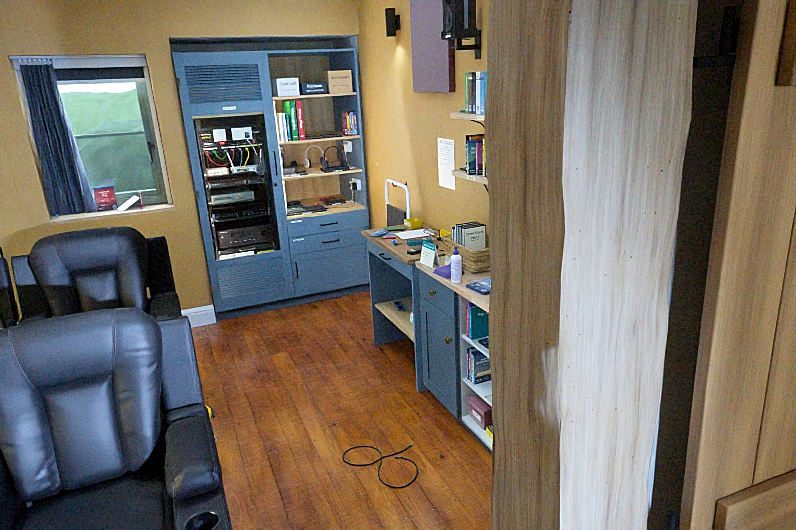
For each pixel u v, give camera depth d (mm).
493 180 832
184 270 4469
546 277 754
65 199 4078
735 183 780
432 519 2482
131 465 2155
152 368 2158
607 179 707
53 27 3751
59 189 4037
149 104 4255
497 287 879
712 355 858
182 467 1893
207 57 4111
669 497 1052
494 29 769
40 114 3876
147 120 4296
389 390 3511
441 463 2831
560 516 837
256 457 2953
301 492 2686
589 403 800
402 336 4181
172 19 3999
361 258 5010
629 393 824
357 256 4990
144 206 4386
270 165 4484
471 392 3013
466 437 3021
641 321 799
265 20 4233
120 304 3447
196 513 1826
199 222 4419
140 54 4015
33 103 3842
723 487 957
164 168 4320
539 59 693
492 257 877
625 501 893
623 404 824
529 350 817
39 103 3880
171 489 1858
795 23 724
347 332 4346
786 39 737
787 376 942
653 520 1051
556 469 823
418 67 3577
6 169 3850
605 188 711
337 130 5270
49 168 4017
